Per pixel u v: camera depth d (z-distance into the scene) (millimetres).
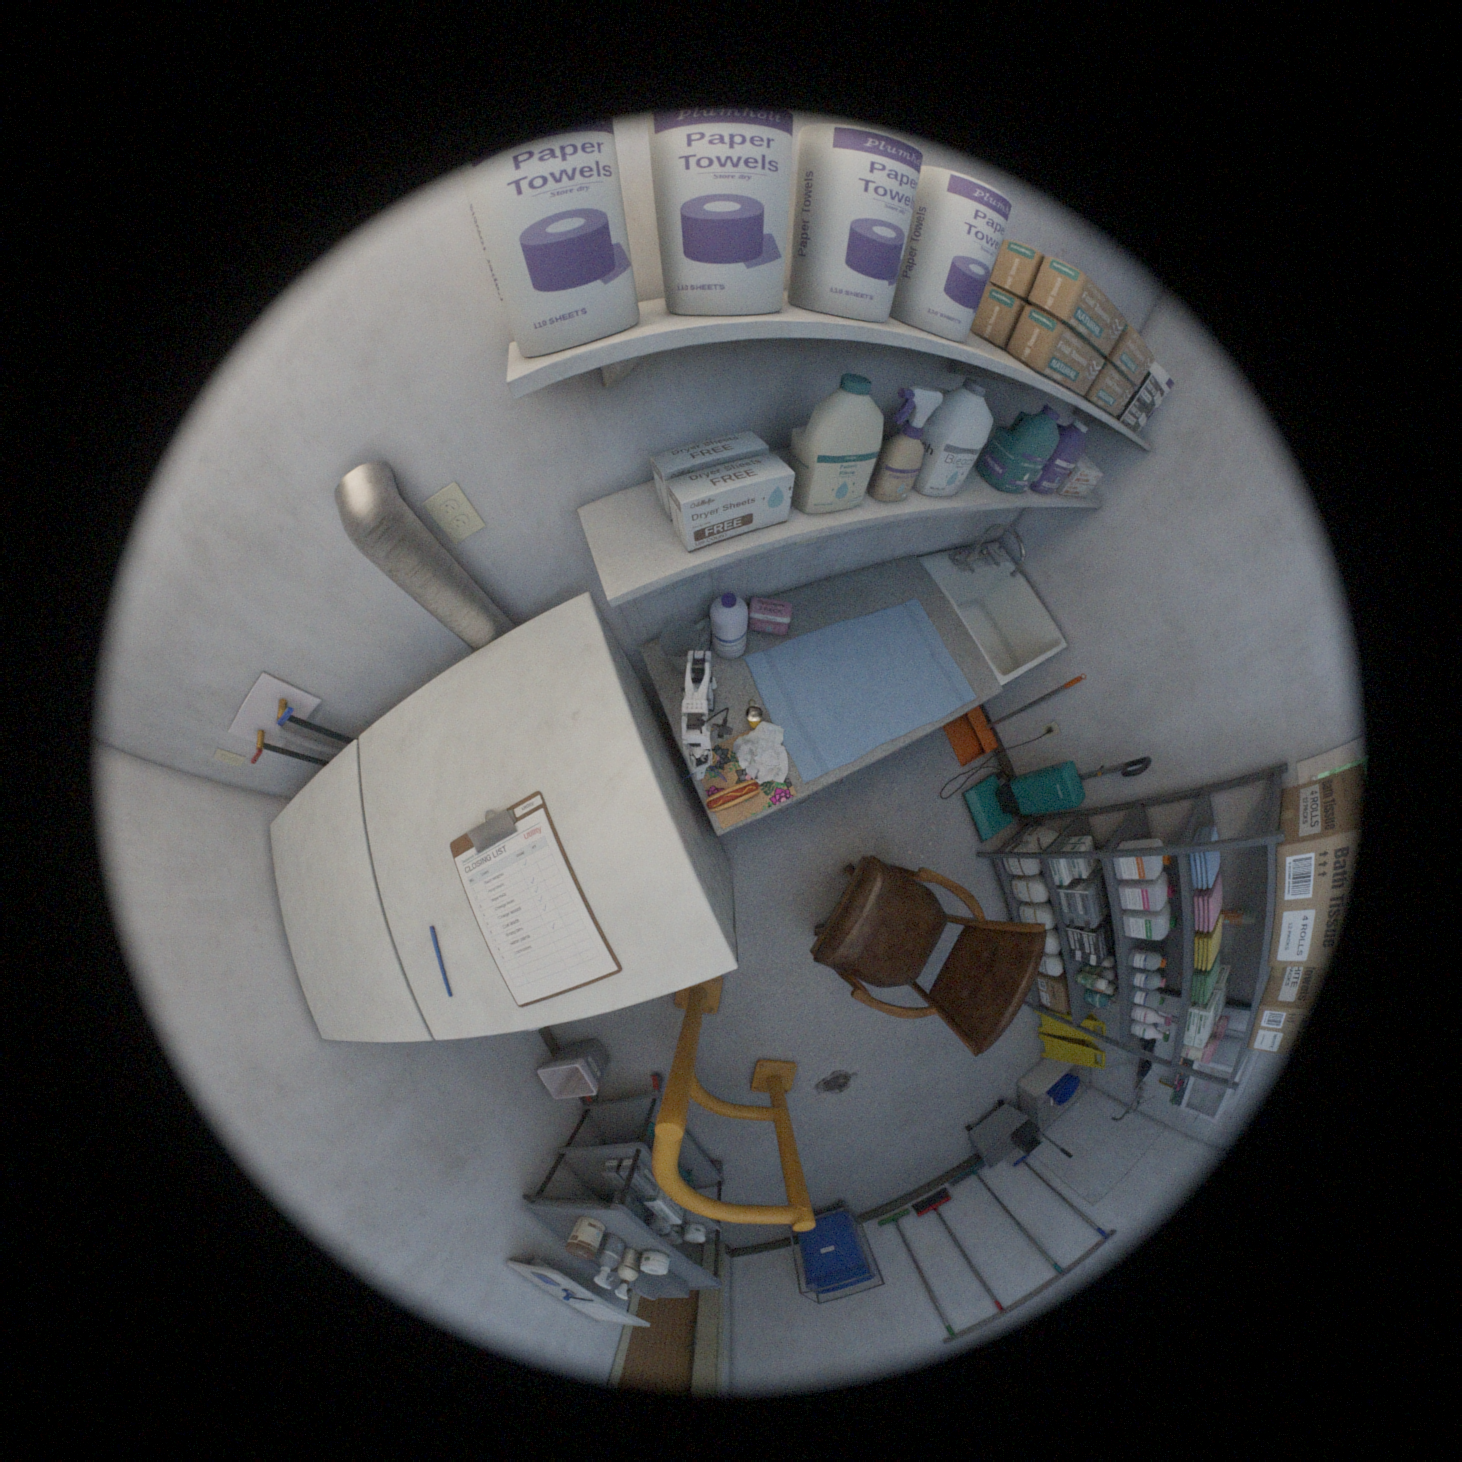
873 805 1861
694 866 543
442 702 587
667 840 530
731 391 429
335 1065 363
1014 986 843
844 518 536
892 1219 939
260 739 388
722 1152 1372
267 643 296
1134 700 864
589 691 584
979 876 1754
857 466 440
